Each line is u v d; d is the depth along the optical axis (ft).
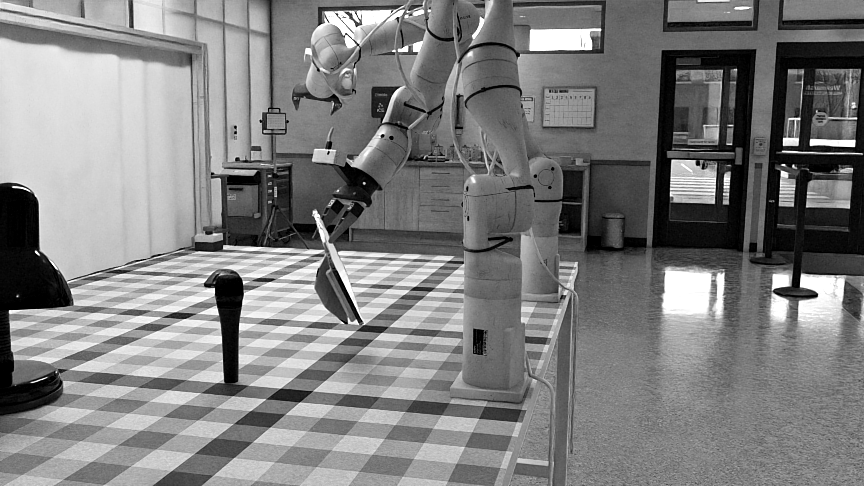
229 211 27.728
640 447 11.229
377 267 8.143
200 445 3.602
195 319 5.903
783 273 24.936
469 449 3.594
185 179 9.240
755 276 24.371
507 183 4.165
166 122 8.779
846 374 14.701
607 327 17.941
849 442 11.500
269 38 32.352
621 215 29.161
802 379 14.375
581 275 24.188
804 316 19.227
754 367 15.064
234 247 9.336
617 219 29.056
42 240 6.990
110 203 7.880
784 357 15.749
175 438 3.678
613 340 16.852
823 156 28.581
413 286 7.206
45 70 6.908
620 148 29.860
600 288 22.272
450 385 4.475
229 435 3.721
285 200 29.574
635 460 10.788
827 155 28.546
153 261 8.334
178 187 9.128
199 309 6.220
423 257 8.792
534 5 30.001
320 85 6.405
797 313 19.532
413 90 4.987
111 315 5.994
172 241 8.984
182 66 9.070
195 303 6.425
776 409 12.819
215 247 9.011
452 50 4.880
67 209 7.252
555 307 6.438
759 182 28.888
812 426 12.103
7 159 6.502
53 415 3.946
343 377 4.593
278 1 32.198
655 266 25.917
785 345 16.625
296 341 5.340
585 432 11.756
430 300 6.639
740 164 29.083
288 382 4.493
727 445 11.337
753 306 20.245
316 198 32.883
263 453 3.523
